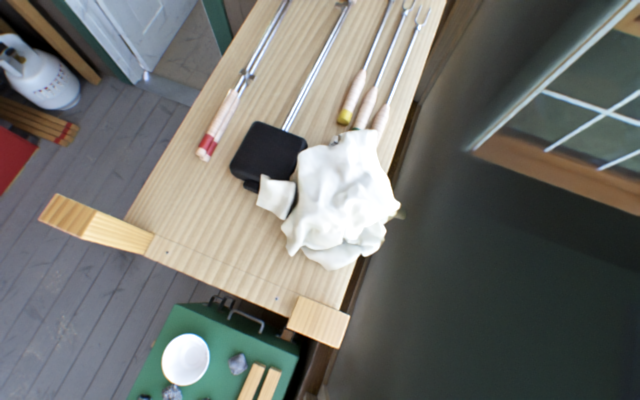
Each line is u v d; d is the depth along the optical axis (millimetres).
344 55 657
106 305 1746
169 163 570
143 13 1986
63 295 1754
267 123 601
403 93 632
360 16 692
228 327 949
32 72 1816
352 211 464
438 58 948
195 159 574
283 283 511
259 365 888
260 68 640
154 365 910
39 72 1827
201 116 602
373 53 661
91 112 2119
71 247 1838
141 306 1749
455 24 829
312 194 452
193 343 923
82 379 1630
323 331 352
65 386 1618
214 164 572
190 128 593
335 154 482
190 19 2392
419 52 666
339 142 499
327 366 878
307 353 1172
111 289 1772
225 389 897
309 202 451
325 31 676
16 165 1926
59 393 1607
